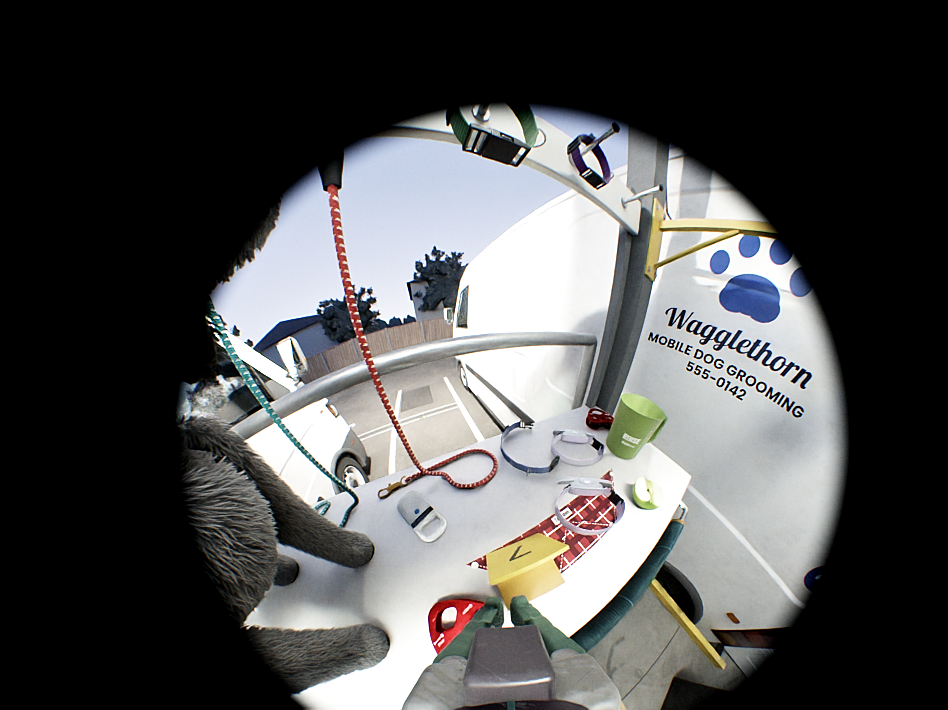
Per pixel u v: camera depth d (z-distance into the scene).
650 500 0.261
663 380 0.481
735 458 0.292
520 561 0.169
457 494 0.329
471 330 2.131
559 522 0.284
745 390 0.228
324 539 0.131
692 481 0.460
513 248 0.884
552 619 0.162
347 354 6.649
